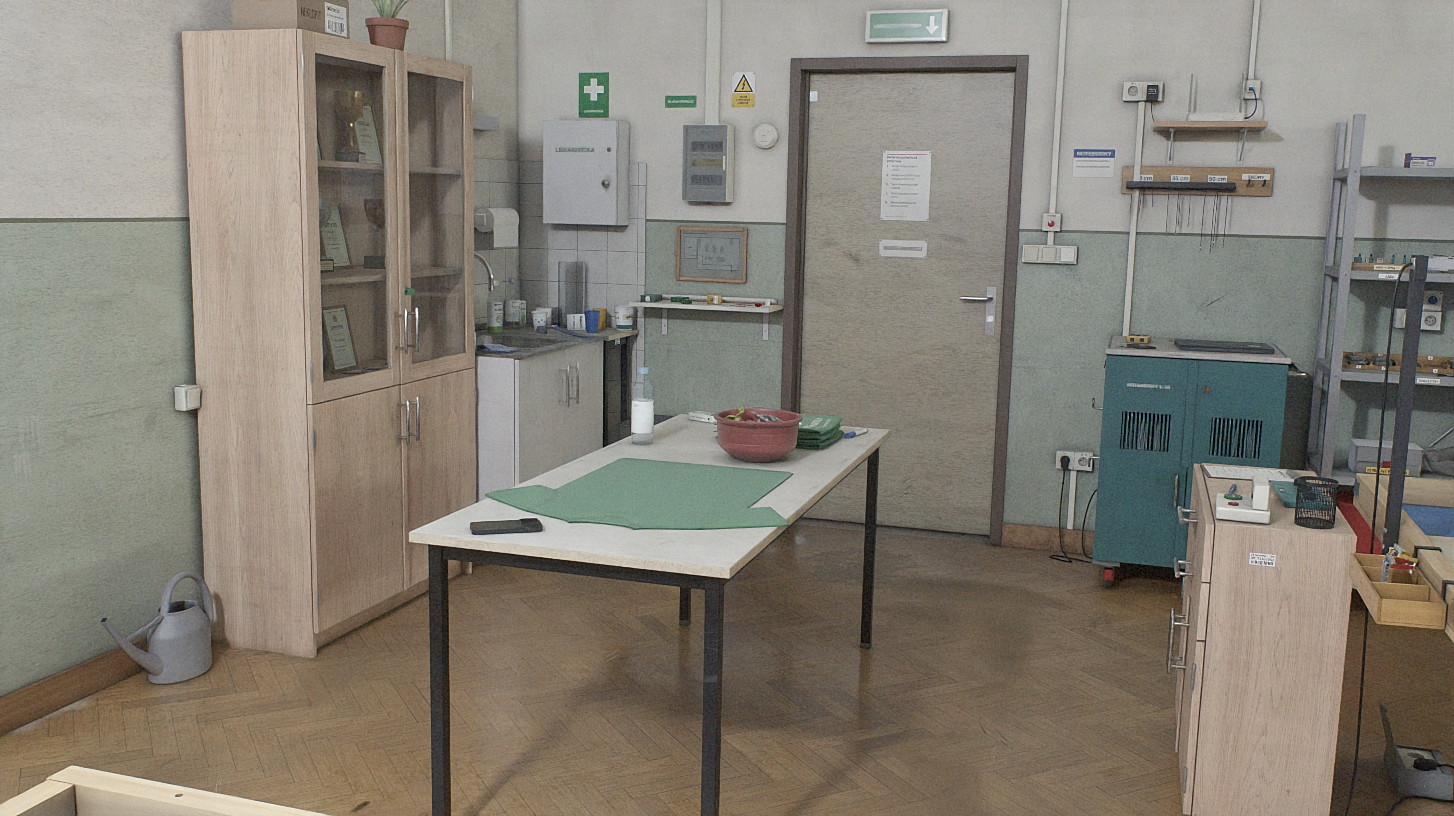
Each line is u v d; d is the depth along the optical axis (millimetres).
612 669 3932
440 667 2777
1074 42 5123
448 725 2819
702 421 4177
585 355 5353
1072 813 3057
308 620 3960
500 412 4826
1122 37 5065
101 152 3573
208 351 3937
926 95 5439
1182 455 4665
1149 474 4714
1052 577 5021
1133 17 5042
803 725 3540
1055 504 5399
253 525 3975
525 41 5855
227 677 3800
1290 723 2792
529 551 2636
